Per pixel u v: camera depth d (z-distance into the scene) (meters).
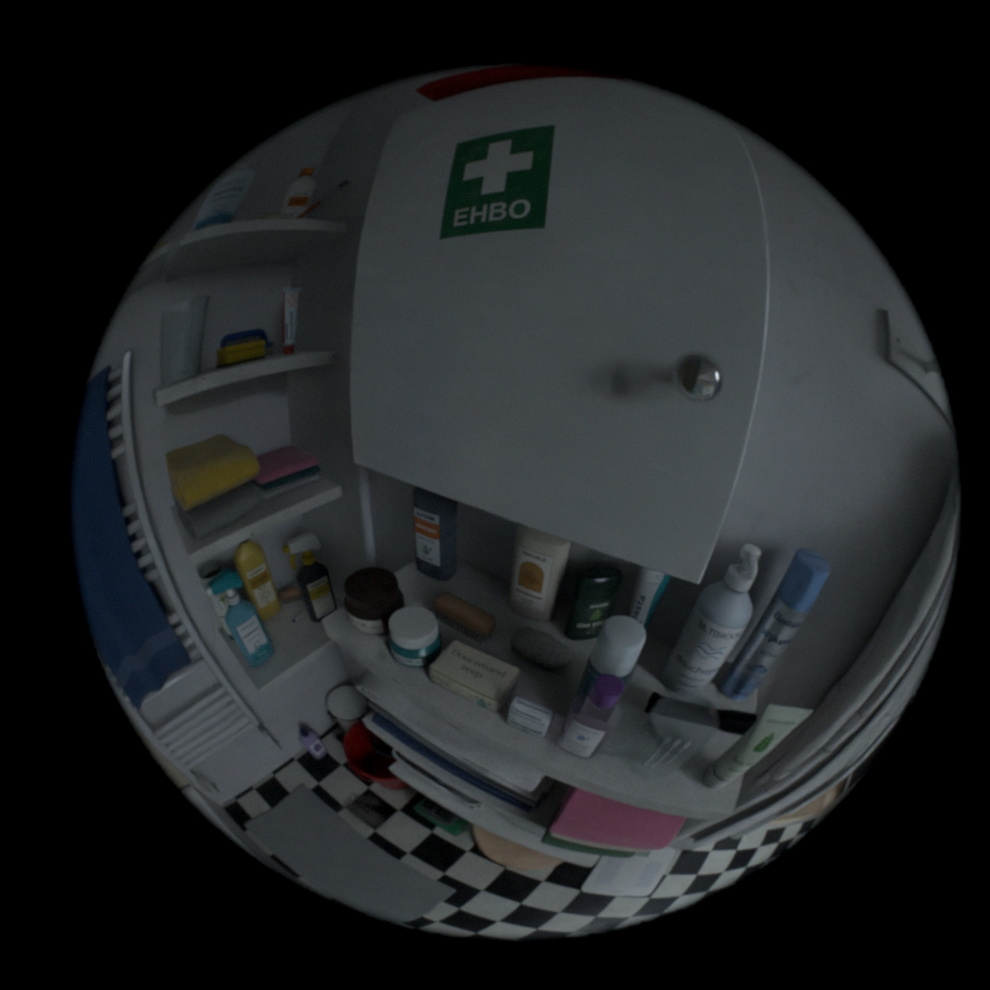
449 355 0.314
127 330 0.258
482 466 0.339
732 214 0.151
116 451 0.320
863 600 0.295
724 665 0.432
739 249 0.163
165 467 0.511
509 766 0.400
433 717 0.464
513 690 0.399
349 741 0.992
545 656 0.424
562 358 0.265
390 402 0.372
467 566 0.622
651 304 0.216
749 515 0.370
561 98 0.140
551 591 0.484
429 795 0.665
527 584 0.490
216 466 0.465
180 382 0.345
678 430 0.240
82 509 0.203
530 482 0.319
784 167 0.132
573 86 0.120
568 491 0.303
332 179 0.477
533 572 0.478
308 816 0.745
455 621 0.480
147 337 0.341
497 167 0.214
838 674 0.333
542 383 0.281
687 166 0.145
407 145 0.233
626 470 0.271
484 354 0.297
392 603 0.489
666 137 0.134
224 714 0.645
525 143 0.190
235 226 0.279
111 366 0.250
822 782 0.258
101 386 0.206
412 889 0.544
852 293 0.194
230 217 0.283
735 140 0.095
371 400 0.387
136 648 0.357
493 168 0.216
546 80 0.120
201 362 0.524
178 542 0.579
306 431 0.779
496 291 0.269
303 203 0.457
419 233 0.279
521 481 0.323
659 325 0.219
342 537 0.841
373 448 0.412
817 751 0.278
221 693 0.646
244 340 0.609
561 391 0.275
